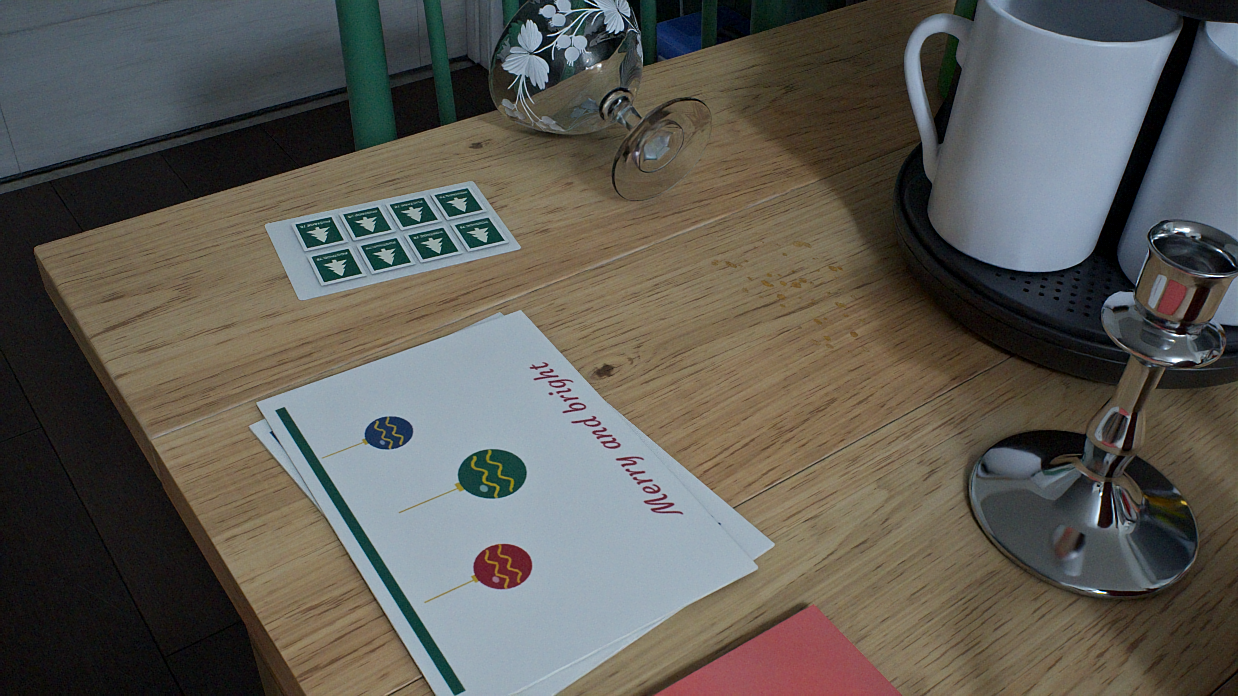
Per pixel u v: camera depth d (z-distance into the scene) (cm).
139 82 199.6
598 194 64.3
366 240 59.8
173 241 59.0
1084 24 54.7
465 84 229.2
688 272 59.3
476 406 50.6
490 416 50.2
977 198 53.8
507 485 47.2
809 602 44.0
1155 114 56.0
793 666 41.2
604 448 49.1
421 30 227.1
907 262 59.2
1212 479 50.1
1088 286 54.5
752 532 46.2
